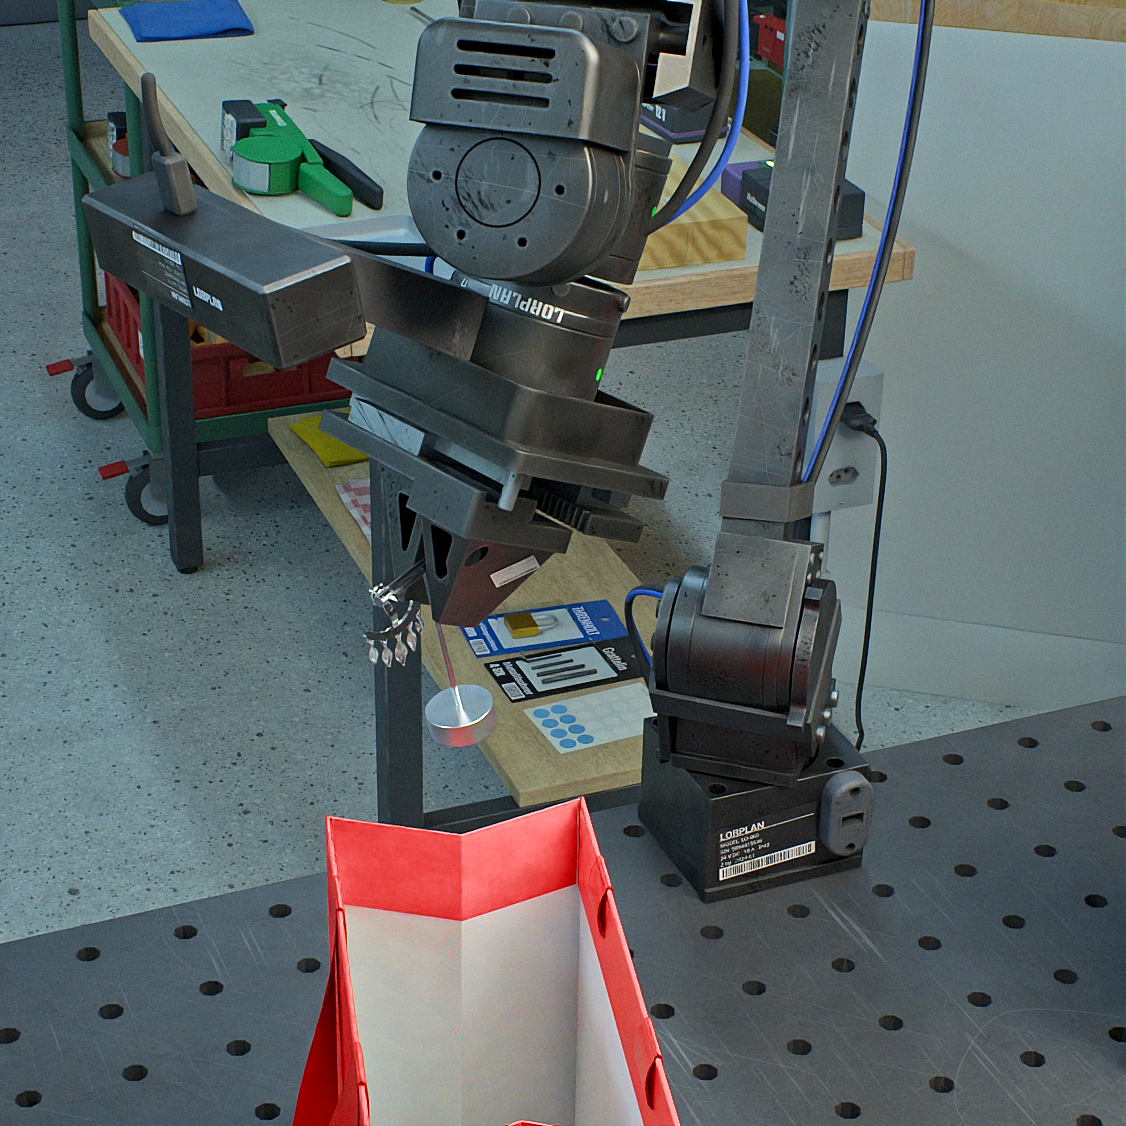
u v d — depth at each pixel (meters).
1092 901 1.318
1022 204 2.872
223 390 3.537
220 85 2.848
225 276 0.690
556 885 0.954
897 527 3.111
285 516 3.627
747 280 2.368
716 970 1.252
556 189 0.714
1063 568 3.080
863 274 2.415
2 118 5.237
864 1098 1.167
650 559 3.530
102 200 0.758
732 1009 1.224
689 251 2.364
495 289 0.777
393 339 0.804
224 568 3.481
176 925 1.276
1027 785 1.409
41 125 5.201
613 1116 0.913
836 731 1.332
